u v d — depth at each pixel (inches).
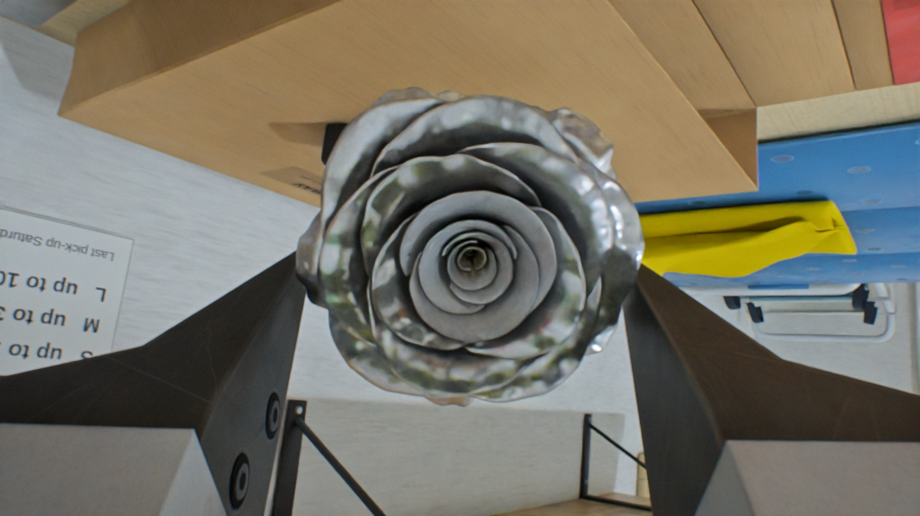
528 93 14.23
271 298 4.68
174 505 3.05
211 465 3.49
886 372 79.87
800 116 19.87
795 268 38.85
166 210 22.23
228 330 4.24
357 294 4.79
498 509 37.26
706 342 4.19
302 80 14.63
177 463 3.11
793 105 19.21
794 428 3.43
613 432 50.47
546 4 10.86
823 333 85.09
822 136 20.57
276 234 25.89
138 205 21.45
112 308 20.50
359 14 11.72
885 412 3.51
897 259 34.39
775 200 26.77
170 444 3.19
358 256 4.74
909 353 78.89
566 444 44.22
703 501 3.54
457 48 12.60
